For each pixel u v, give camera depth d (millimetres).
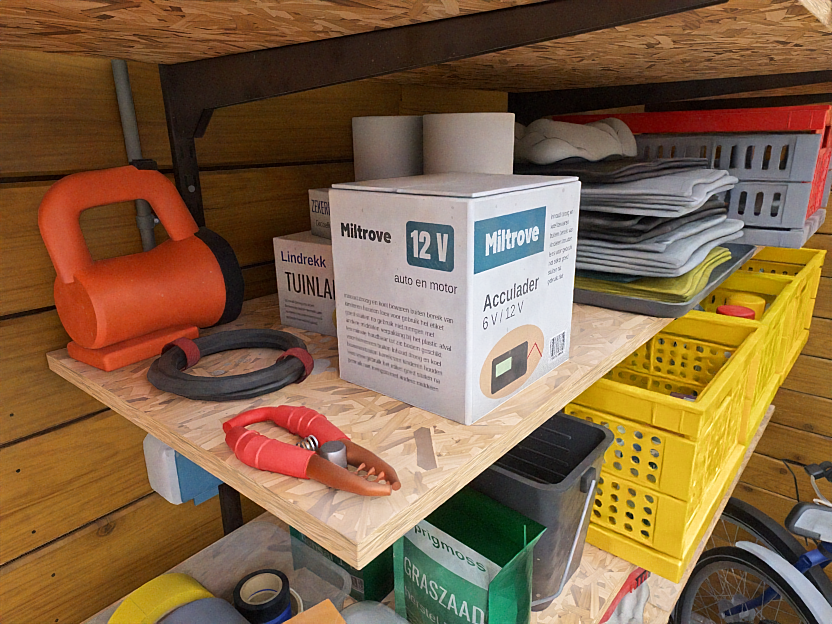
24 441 591
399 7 350
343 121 831
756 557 1627
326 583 702
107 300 506
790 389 1885
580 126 807
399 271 422
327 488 347
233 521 796
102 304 502
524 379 470
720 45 545
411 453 383
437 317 409
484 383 421
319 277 593
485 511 520
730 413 825
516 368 456
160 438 438
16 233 549
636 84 994
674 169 811
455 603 534
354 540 303
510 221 408
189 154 652
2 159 530
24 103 535
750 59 666
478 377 413
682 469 653
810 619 1437
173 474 666
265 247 767
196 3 334
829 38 521
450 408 422
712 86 922
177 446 421
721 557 1749
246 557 747
